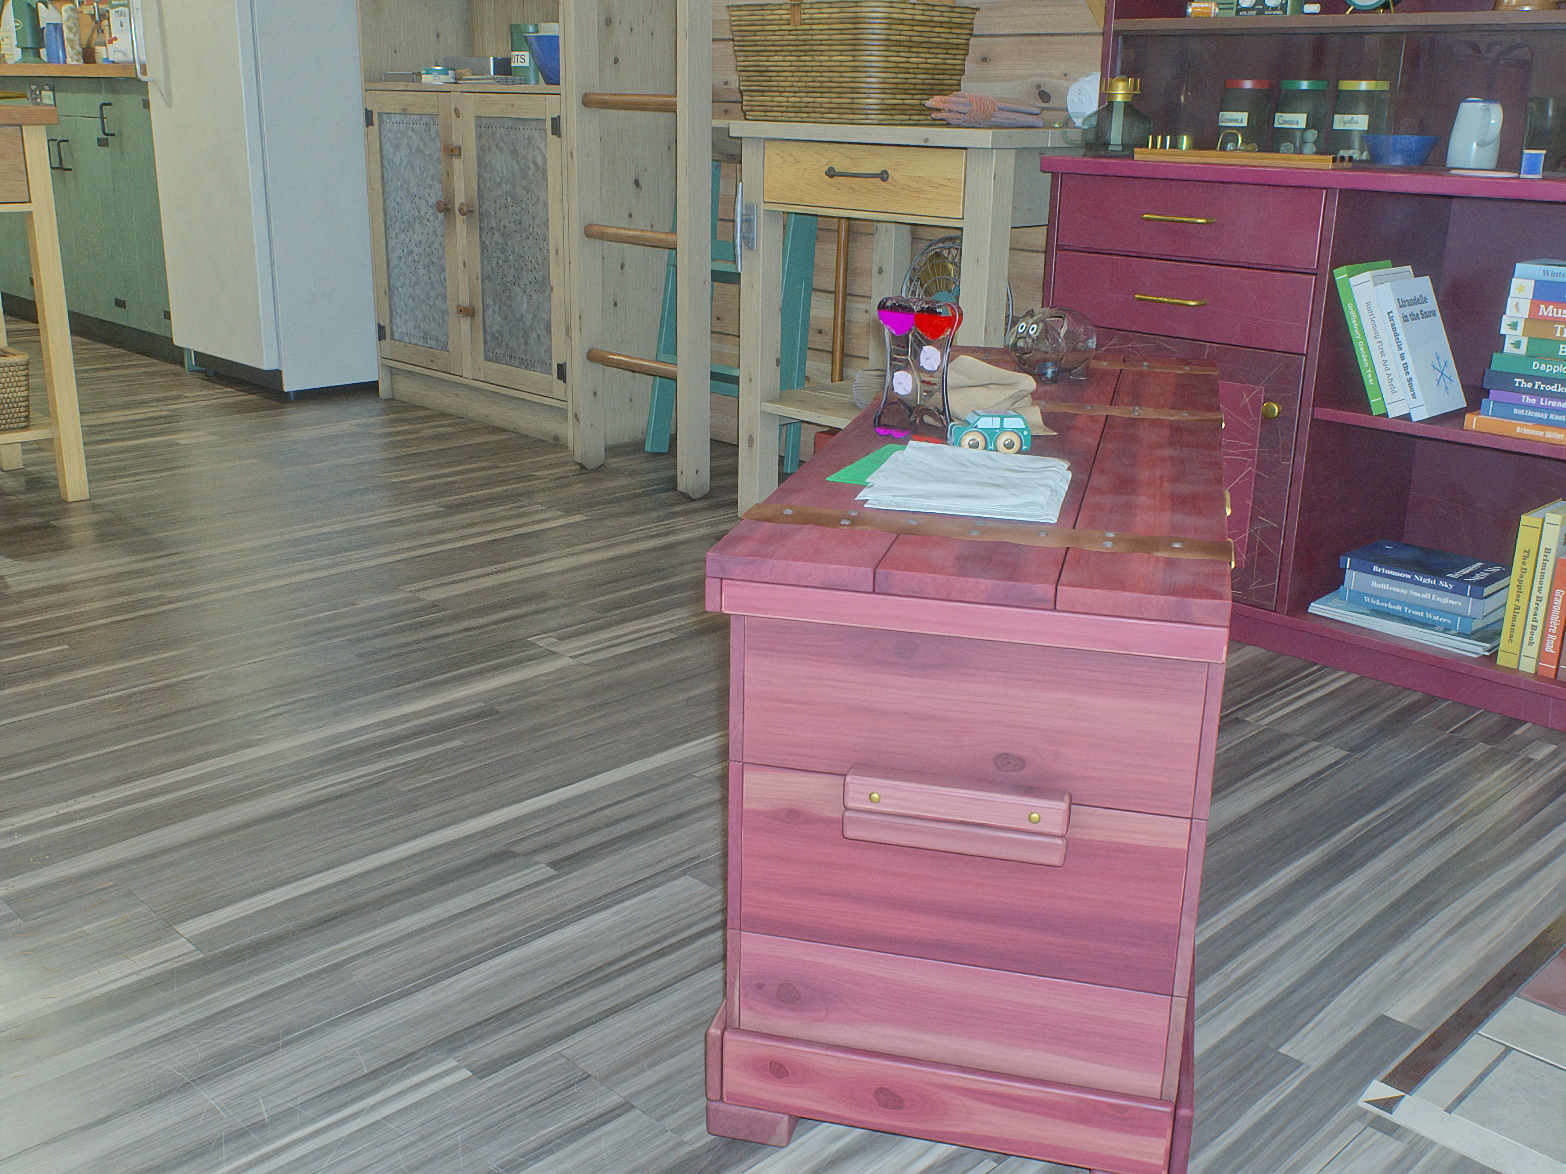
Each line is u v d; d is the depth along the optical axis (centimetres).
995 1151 125.9
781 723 121.0
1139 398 180.8
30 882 172.6
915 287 341.3
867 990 126.0
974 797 115.4
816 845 123.3
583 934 164.2
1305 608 250.7
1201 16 254.7
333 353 443.1
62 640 247.5
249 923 165.1
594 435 363.8
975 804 115.5
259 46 407.8
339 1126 133.1
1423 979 158.7
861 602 114.6
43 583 275.3
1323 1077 142.4
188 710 220.8
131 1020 147.6
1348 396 244.8
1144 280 252.8
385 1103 136.2
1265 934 166.8
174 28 426.9
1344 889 176.7
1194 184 243.0
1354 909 172.3
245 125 410.2
